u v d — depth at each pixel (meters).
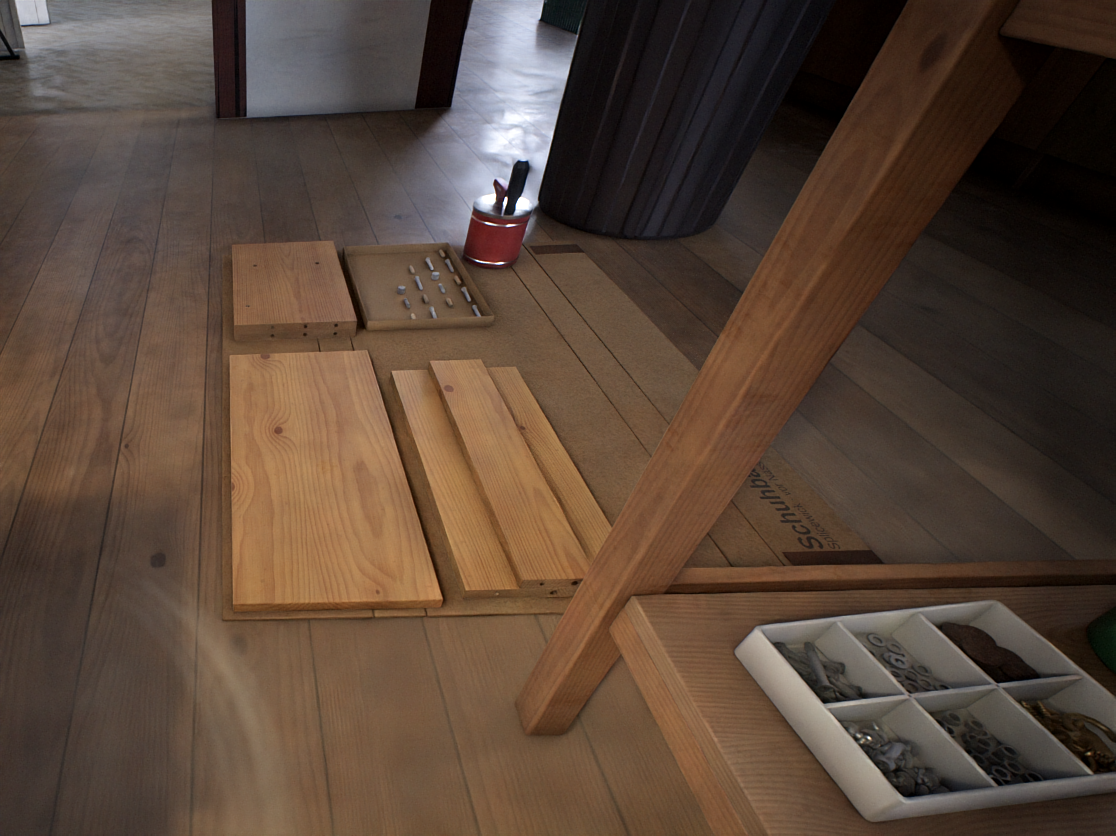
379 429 1.036
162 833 0.634
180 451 1.055
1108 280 1.321
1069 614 0.484
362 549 0.856
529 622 0.791
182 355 1.267
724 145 1.398
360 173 1.976
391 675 0.747
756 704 0.443
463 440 0.980
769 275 0.359
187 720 0.718
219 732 0.706
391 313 1.333
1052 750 0.389
